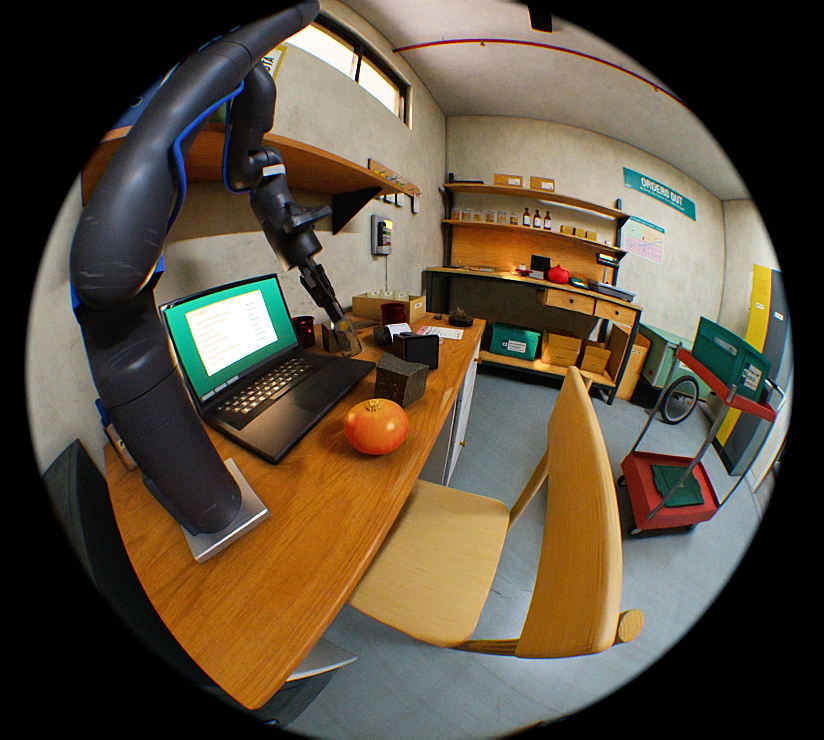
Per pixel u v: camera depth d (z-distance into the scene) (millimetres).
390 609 292
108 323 83
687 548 342
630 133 713
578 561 109
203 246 407
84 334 59
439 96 1204
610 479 138
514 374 2137
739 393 237
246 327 452
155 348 112
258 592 127
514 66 566
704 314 1204
